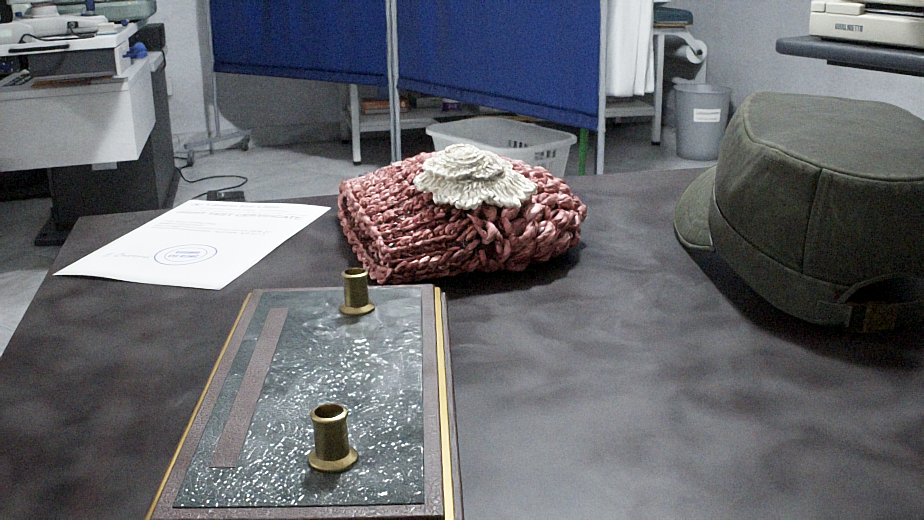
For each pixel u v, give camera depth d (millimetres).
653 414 452
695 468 404
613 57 2856
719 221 610
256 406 430
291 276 650
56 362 516
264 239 729
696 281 627
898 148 544
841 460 404
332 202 832
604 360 512
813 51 1653
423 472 375
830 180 526
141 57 3324
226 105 4484
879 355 508
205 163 4249
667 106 4948
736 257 590
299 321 527
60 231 3169
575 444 427
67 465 410
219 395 440
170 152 3851
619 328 554
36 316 583
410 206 647
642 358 514
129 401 471
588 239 719
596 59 2621
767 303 587
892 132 568
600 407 461
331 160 4238
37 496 385
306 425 412
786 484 388
